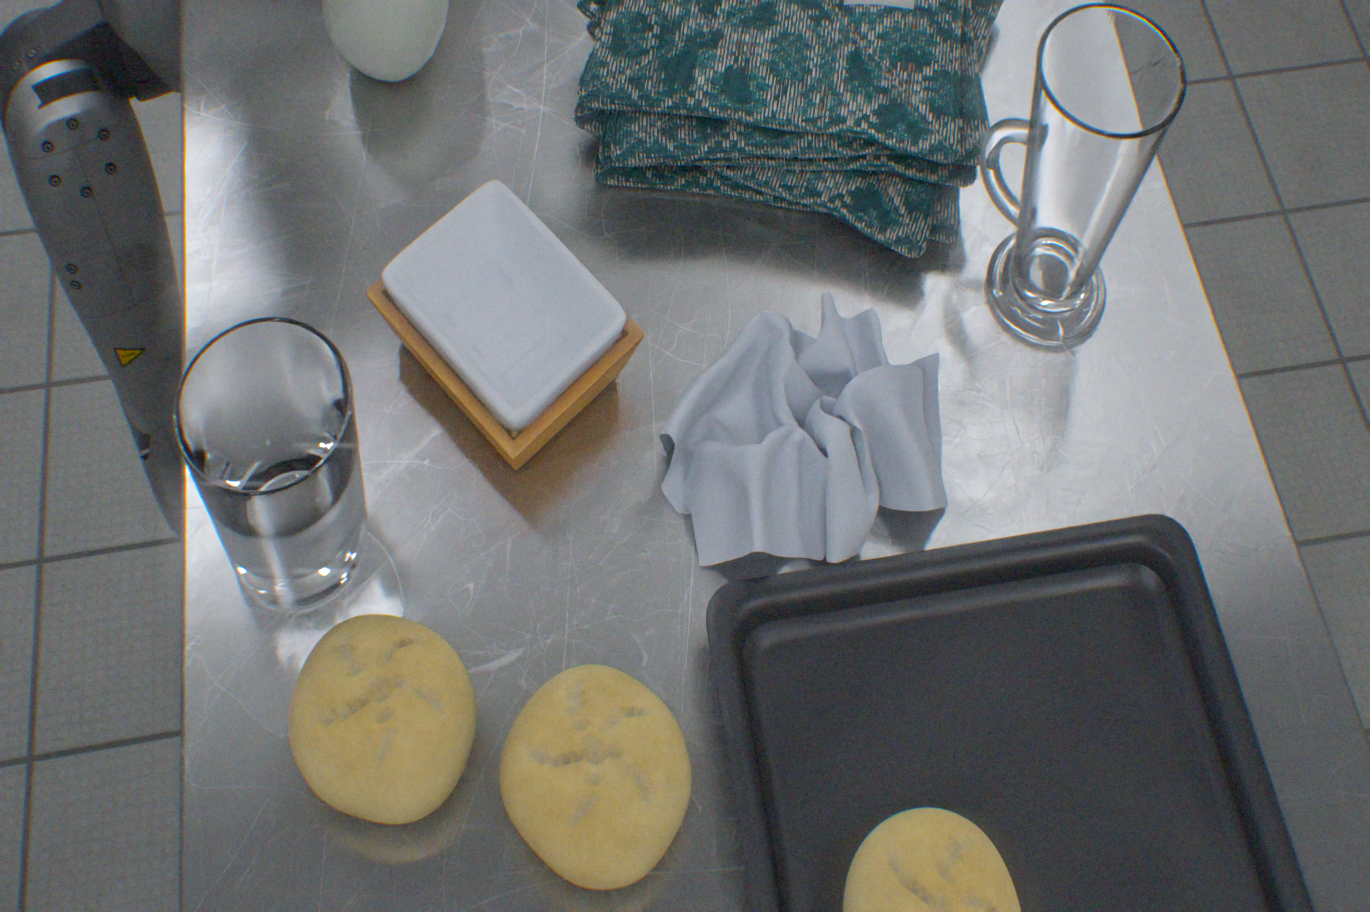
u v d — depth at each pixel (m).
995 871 0.741
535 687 0.820
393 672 0.768
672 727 0.779
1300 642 0.851
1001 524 0.875
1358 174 2.183
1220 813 0.802
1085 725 0.821
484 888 0.771
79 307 1.311
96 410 1.930
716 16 0.959
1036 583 0.852
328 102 0.992
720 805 0.795
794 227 0.963
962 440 0.899
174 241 2.049
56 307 1.995
